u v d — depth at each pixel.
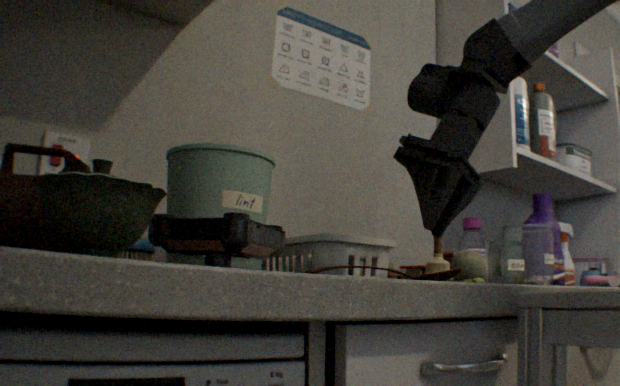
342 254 0.793
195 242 0.469
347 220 1.307
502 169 1.405
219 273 0.368
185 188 0.663
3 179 0.561
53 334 0.310
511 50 0.653
